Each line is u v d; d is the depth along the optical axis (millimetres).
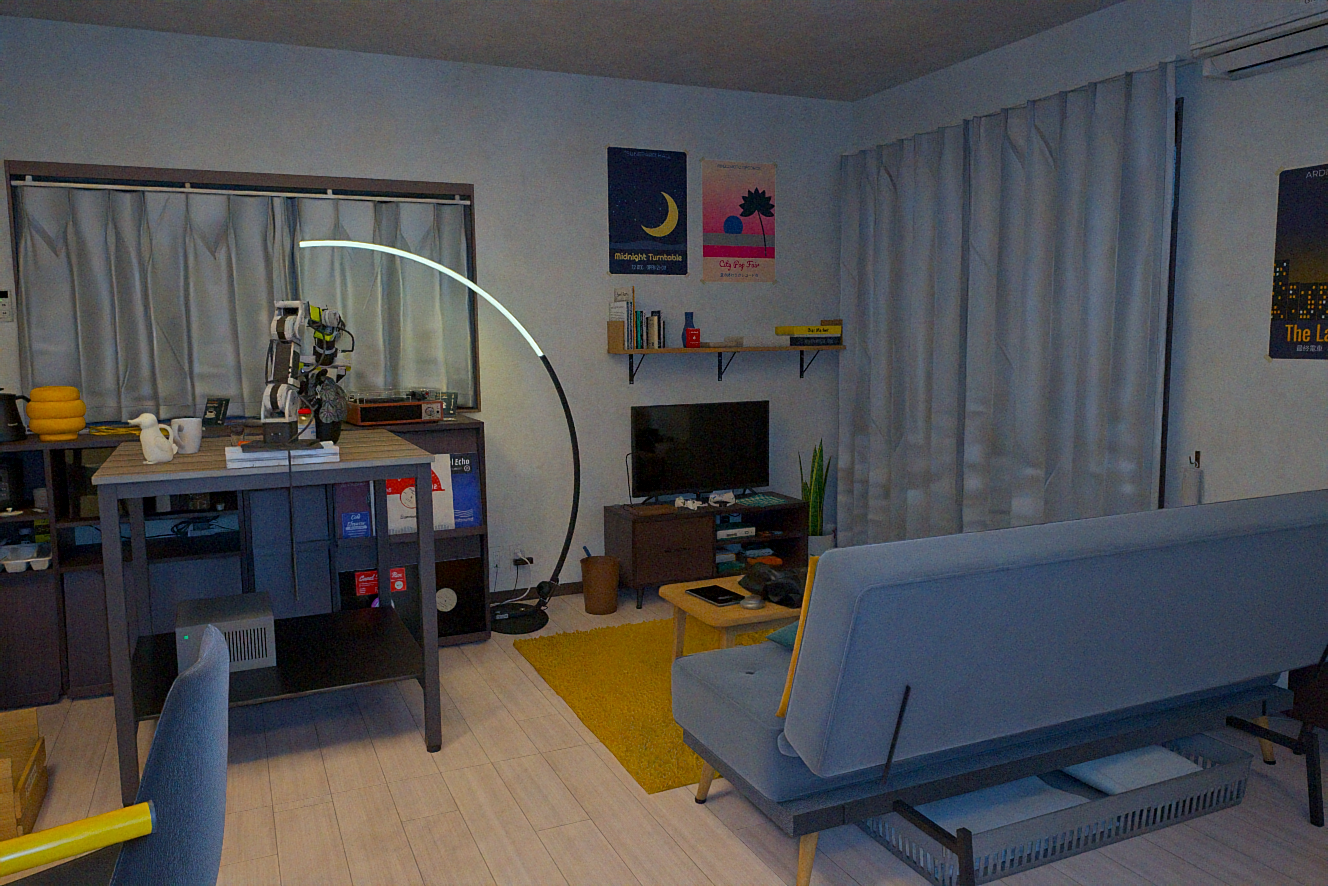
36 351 3625
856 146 4980
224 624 2899
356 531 3696
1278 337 3046
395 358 4184
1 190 3543
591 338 4530
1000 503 3995
